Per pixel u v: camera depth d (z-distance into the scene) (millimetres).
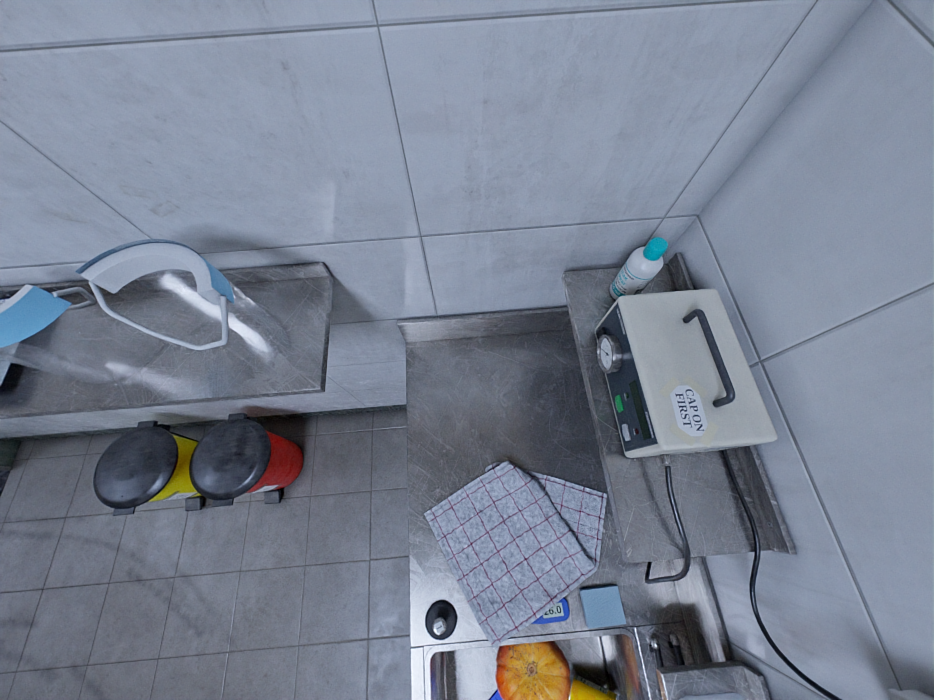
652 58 381
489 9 330
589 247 682
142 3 307
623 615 733
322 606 1499
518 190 536
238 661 1432
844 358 401
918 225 328
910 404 345
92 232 544
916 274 333
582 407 918
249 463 1333
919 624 352
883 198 353
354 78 375
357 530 1608
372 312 850
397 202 538
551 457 872
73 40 327
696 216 623
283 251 621
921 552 346
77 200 488
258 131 420
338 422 1799
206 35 331
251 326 643
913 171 329
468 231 612
